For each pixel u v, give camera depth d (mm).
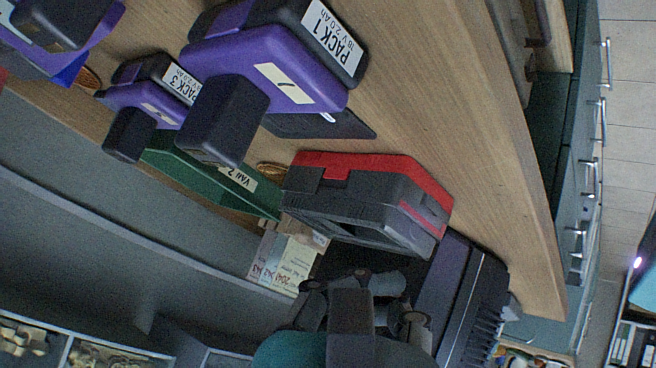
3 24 273
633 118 1455
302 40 233
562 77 751
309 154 488
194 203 842
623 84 1321
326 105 258
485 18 242
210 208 845
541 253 525
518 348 2215
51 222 619
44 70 326
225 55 243
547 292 725
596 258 2601
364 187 413
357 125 376
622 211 2190
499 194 404
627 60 1212
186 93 398
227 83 257
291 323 180
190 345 717
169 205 797
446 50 240
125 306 743
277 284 834
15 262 574
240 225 913
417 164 406
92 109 630
